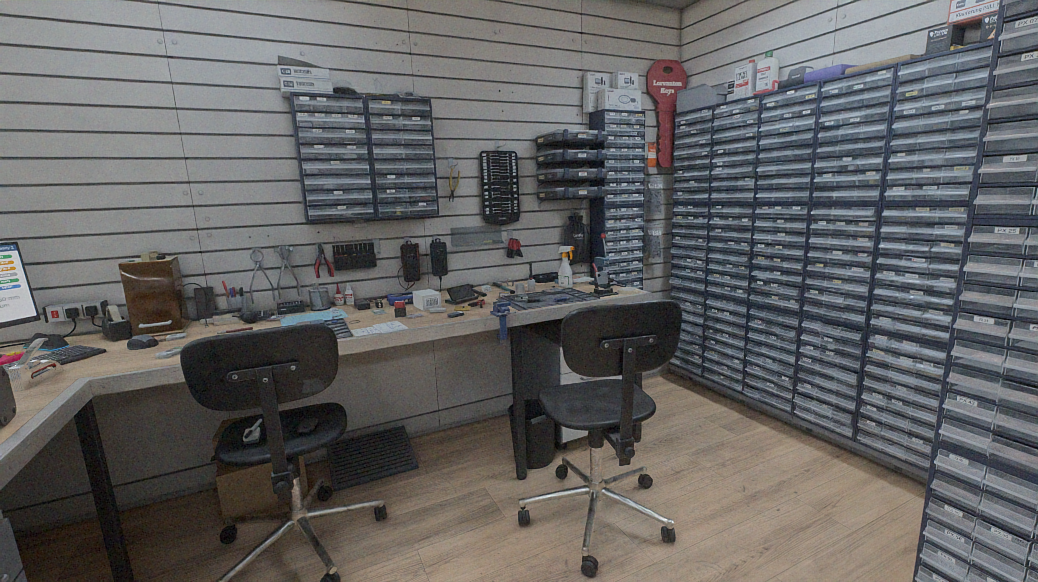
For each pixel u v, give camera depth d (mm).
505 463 2399
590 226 2983
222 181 2103
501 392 2903
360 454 2406
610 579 1659
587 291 2471
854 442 2234
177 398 2154
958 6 1765
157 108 1962
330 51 2197
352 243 2378
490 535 1895
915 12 1948
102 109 1879
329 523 1999
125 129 1920
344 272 2384
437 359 2682
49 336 1790
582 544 1698
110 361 1611
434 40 2392
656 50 2994
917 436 1995
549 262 2902
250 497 2051
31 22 1753
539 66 2675
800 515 1946
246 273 2194
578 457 2430
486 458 2451
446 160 2519
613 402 1845
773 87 2395
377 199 2253
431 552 1815
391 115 2231
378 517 1983
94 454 1502
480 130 2574
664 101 3017
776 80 2390
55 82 1807
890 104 1937
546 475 2285
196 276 2110
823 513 1953
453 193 2529
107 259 1971
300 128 2085
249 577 1725
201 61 1992
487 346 2809
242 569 1764
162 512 2110
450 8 2401
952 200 1809
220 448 1630
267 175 2167
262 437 1708
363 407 2539
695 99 2826
